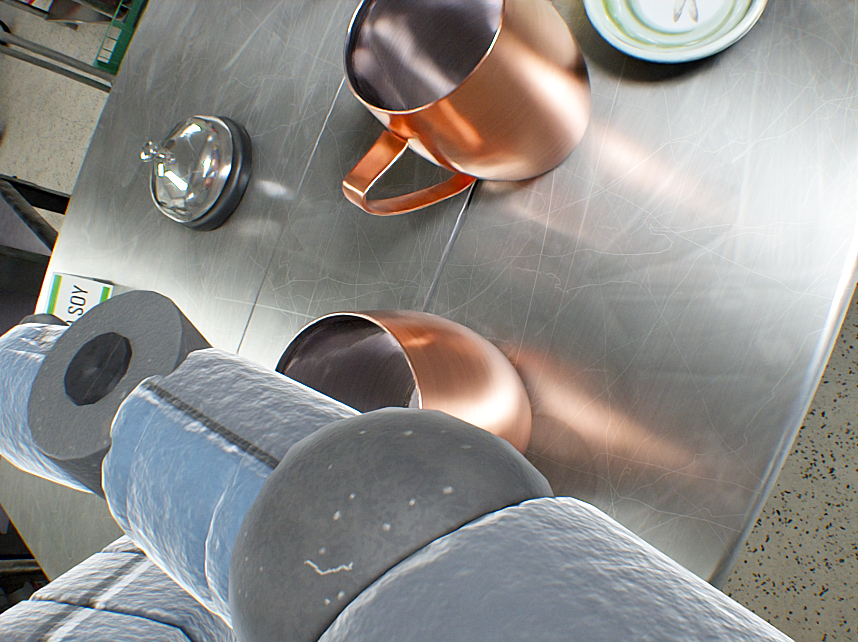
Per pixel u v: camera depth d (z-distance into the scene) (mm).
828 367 1050
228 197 471
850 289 271
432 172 394
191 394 50
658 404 308
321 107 452
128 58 615
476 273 369
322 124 448
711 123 309
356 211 421
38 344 63
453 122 278
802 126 285
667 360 308
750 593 1064
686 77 319
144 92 584
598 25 322
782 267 285
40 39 3027
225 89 514
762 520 1074
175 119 547
